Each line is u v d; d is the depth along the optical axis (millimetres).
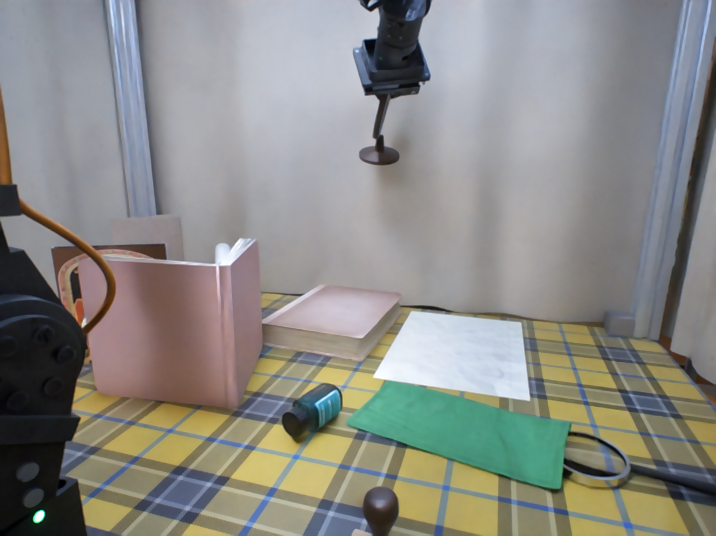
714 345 636
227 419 538
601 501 417
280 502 411
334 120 925
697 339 687
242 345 589
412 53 640
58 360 245
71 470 448
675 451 490
